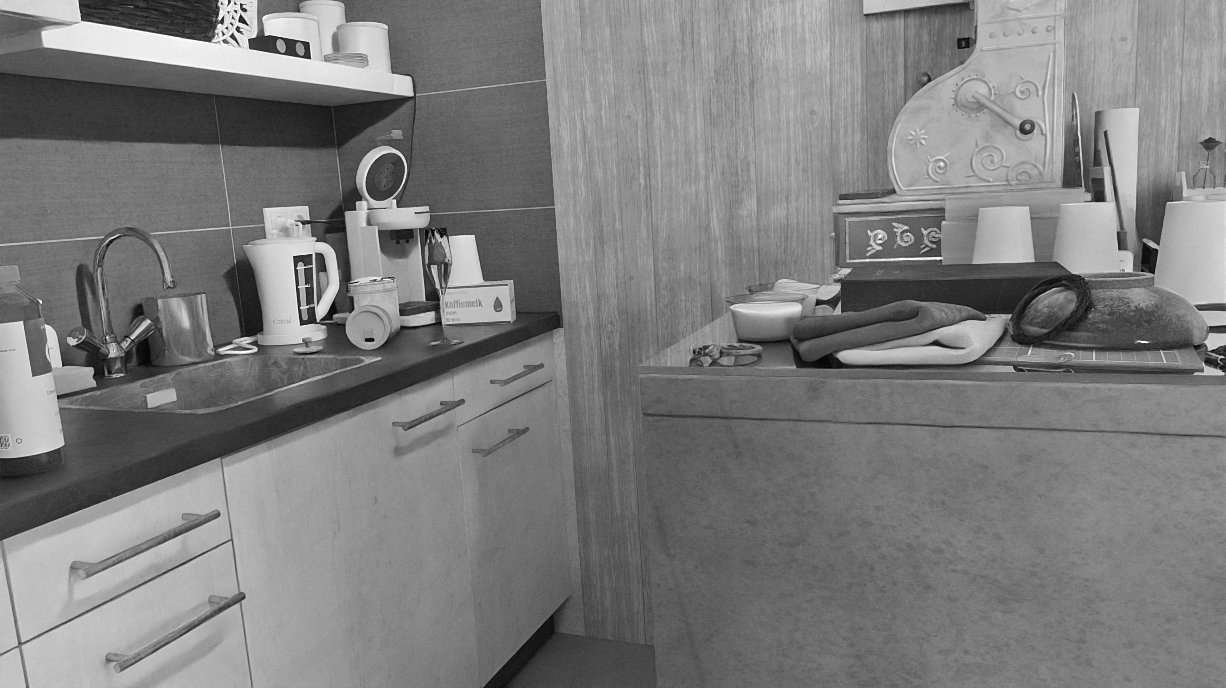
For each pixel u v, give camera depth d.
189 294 1.872
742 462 0.825
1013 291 0.972
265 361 1.831
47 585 1.012
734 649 0.861
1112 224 1.116
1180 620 0.712
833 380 0.782
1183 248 0.999
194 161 1.949
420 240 2.340
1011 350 0.801
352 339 1.837
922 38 1.817
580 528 2.313
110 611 1.087
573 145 2.136
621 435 2.223
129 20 1.520
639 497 2.234
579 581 2.342
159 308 1.758
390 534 1.614
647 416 0.853
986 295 0.982
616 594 2.307
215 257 2.005
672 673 0.891
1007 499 0.745
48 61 1.479
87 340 1.614
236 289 2.062
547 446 2.215
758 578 0.839
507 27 2.146
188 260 1.935
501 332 1.966
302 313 1.991
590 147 2.121
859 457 0.784
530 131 2.171
